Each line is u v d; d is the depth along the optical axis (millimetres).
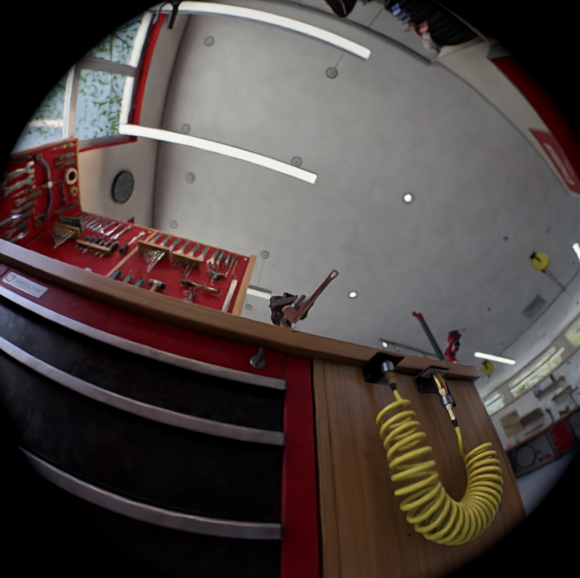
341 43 1078
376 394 386
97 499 125
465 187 2374
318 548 173
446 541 152
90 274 318
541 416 3674
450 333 1680
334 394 358
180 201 2767
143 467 187
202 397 285
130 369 268
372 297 3547
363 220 2808
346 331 4048
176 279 1213
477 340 4053
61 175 981
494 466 236
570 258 2655
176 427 240
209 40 1548
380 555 172
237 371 316
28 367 184
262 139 2285
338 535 189
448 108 1846
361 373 415
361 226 2860
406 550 179
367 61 1676
